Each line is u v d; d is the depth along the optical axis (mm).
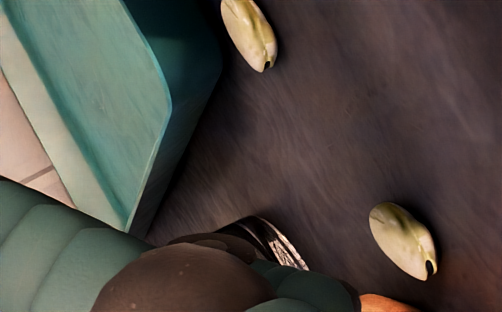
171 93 317
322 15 255
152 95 443
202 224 490
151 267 74
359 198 293
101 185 672
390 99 244
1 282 79
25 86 684
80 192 671
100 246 78
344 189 300
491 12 187
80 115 638
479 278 247
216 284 73
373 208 268
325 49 264
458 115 218
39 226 80
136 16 312
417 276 258
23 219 82
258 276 78
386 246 264
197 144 426
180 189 496
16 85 684
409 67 227
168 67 313
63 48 581
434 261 255
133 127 510
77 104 628
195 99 338
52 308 76
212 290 73
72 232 80
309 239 353
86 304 75
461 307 265
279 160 340
